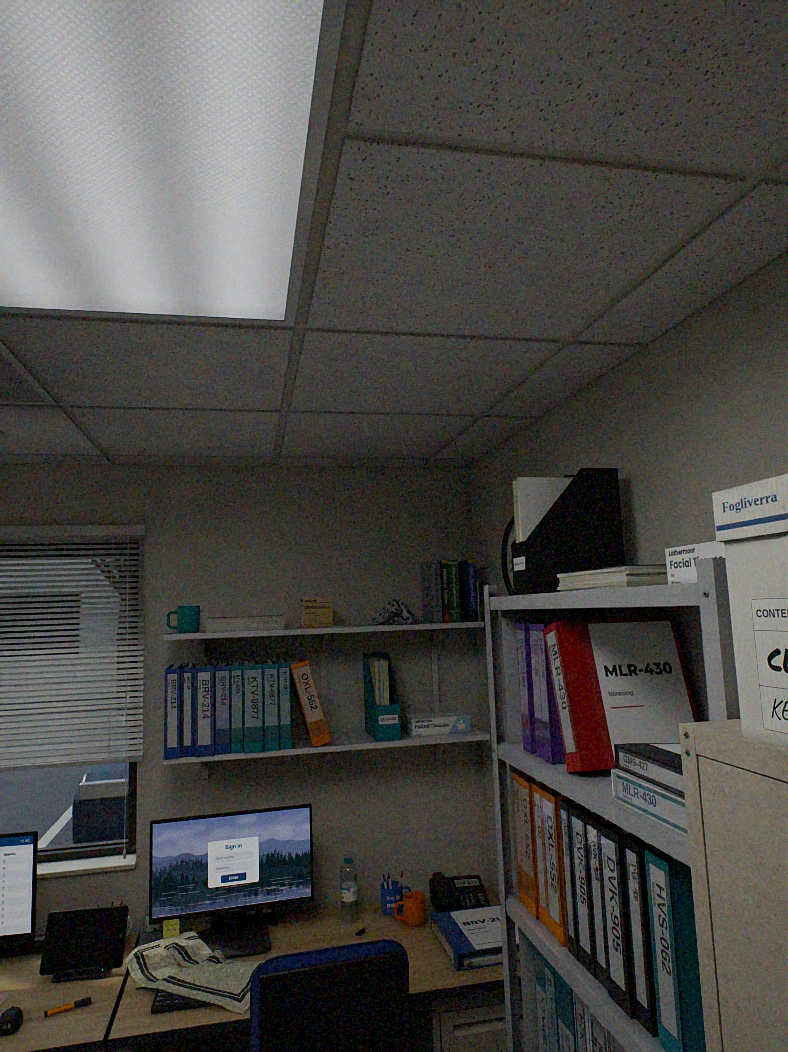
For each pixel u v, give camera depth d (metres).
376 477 2.885
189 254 1.145
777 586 0.690
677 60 0.765
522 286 1.296
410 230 1.091
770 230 1.128
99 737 2.519
